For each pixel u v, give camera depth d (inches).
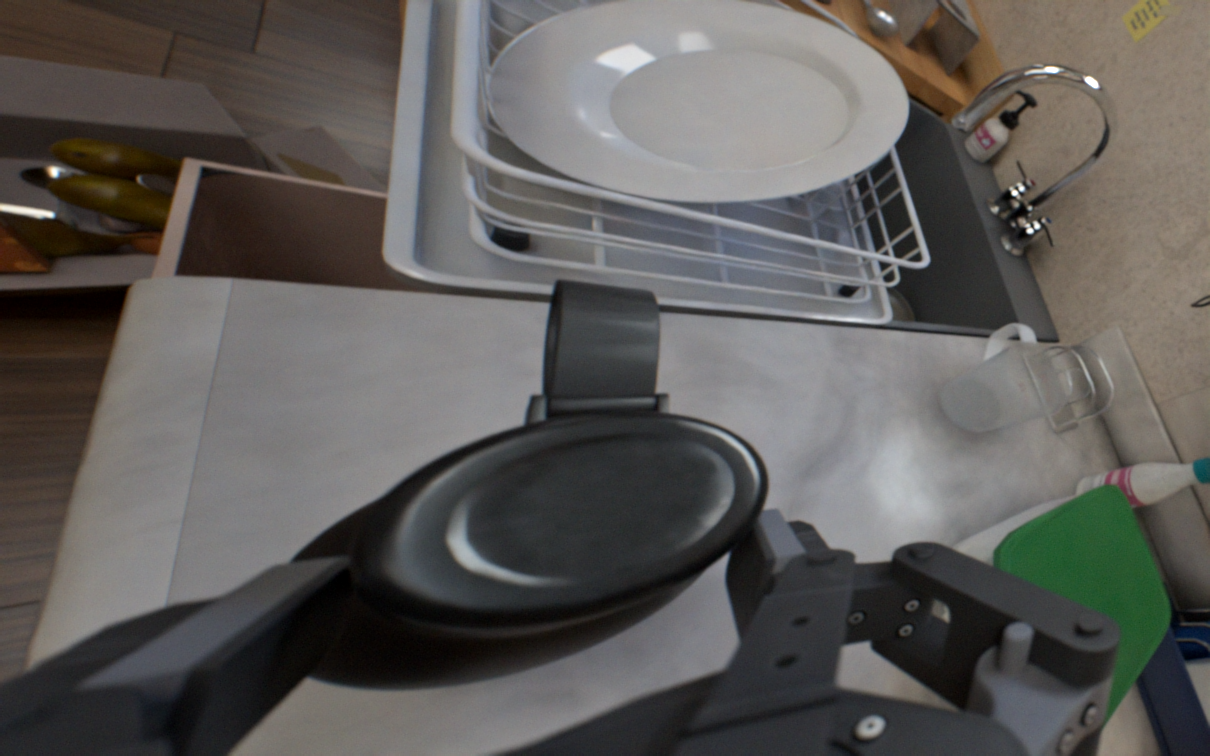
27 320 19.27
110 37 23.87
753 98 12.79
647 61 12.40
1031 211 27.70
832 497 12.36
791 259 15.69
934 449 15.78
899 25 28.81
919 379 16.73
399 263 8.48
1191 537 22.73
